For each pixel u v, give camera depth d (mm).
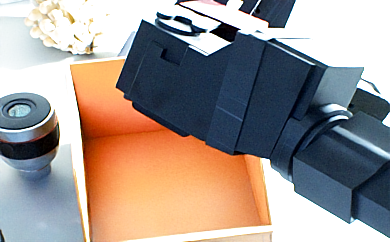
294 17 1216
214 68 528
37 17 1161
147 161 1043
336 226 970
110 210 996
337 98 515
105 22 1157
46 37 1163
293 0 651
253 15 675
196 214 985
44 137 984
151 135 1072
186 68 539
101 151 1058
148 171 1032
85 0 1180
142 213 990
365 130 506
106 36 1167
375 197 477
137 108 695
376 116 637
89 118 1053
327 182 488
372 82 649
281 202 996
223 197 1000
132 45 565
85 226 895
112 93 1032
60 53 1189
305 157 494
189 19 568
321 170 487
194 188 1011
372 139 501
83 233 893
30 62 1180
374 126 508
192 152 1049
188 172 1028
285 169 506
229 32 604
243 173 1023
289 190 1008
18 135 974
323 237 960
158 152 1052
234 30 603
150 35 557
